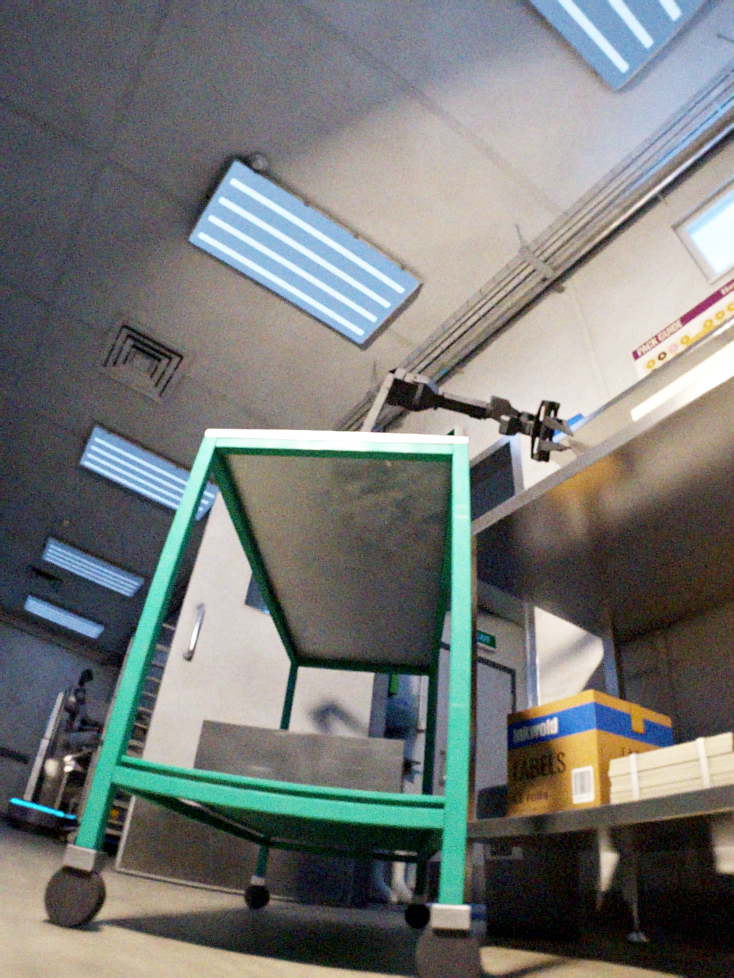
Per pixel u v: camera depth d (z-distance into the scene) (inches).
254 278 123.22
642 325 87.89
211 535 105.49
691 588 54.86
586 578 54.95
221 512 109.26
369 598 56.18
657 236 93.07
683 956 34.92
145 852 70.86
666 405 37.86
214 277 126.78
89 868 22.03
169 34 84.95
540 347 111.20
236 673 94.06
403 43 83.99
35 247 122.04
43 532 229.54
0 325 141.95
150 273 126.88
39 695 300.90
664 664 59.86
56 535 229.93
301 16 81.78
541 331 113.33
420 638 62.46
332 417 159.00
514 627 209.77
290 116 96.28
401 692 164.38
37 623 319.94
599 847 40.92
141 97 94.10
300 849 55.66
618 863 51.97
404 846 48.95
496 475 146.92
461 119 93.64
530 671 76.93
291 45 85.74
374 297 123.56
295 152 102.05
